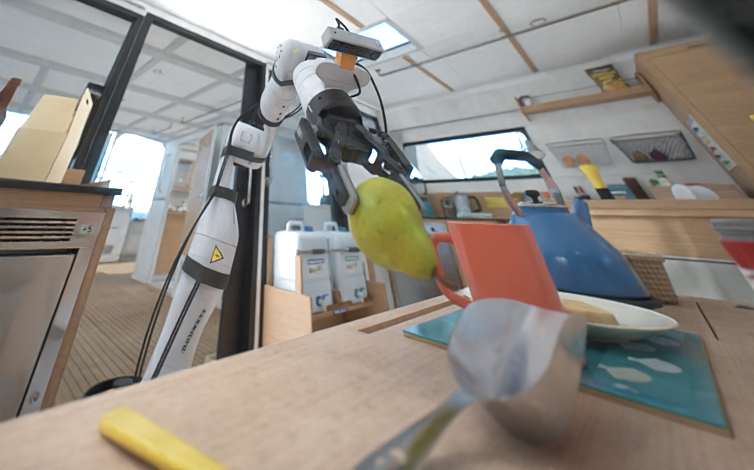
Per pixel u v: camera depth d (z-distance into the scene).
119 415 0.150
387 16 1.939
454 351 0.186
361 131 0.338
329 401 0.178
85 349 2.060
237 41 2.279
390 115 3.398
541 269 0.255
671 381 0.208
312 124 0.365
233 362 0.220
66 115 0.836
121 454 0.133
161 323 2.600
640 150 1.956
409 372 0.216
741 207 0.819
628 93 2.020
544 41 2.116
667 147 1.882
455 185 2.631
